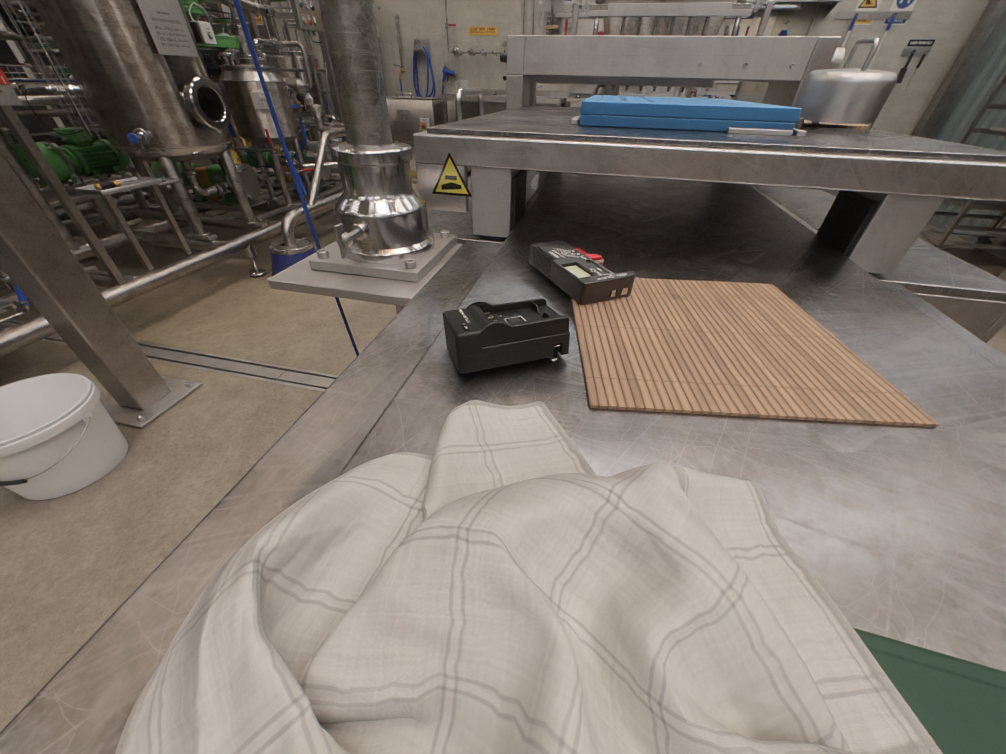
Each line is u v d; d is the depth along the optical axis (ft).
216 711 0.339
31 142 4.500
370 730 0.365
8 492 3.737
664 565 0.407
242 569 0.398
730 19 12.770
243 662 0.342
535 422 0.716
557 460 0.641
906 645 0.437
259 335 6.101
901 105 13.120
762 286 1.223
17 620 2.869
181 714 0.347
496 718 0.351
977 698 0.400
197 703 0.347
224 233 10.015
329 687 0.356
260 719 0.321
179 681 0.362
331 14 1.092
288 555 0.442
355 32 1.118
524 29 14.142
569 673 0.325
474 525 0.414
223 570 0.434
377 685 0.354
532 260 1.302
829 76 1.777
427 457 0.638
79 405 3.563
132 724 0.364
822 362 0.887
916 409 0.762
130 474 3.935
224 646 0.357
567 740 0.292
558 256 1.206
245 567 0.398
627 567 0.432
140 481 3.870
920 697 0.400
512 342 0.810
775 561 0.514
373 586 0.405
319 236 9.984
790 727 0.355
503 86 15.351
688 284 1.223
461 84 15.632
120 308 6.706
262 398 4.907
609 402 0.759
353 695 0.351
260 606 0.382
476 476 0.584
